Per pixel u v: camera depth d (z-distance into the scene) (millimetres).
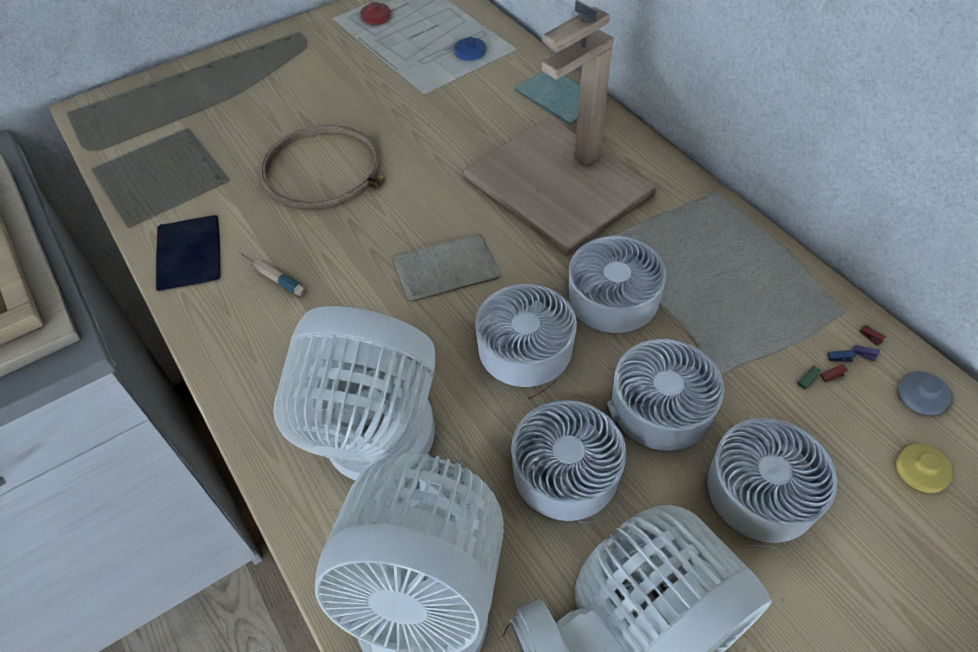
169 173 1141
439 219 1063
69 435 1071
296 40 1345
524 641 610
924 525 774
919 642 707
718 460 769
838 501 793
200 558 1497
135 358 1389
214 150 1170
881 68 809
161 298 992
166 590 1506
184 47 1340
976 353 875
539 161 1106
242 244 1046
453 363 914
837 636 712
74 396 1027
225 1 1326
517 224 1052
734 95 1008
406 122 1196
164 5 1273
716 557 634
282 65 1300
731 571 625
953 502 788
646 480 814
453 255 1016
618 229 1040
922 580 741
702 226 1038
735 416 858
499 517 637
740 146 1044
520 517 794
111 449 1139
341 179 1120
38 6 1168
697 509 793
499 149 1125
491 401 880
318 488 821
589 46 937
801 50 885
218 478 1718
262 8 1373
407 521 579
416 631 619
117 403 1082
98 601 1396
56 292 1007
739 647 709
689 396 816
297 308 974
